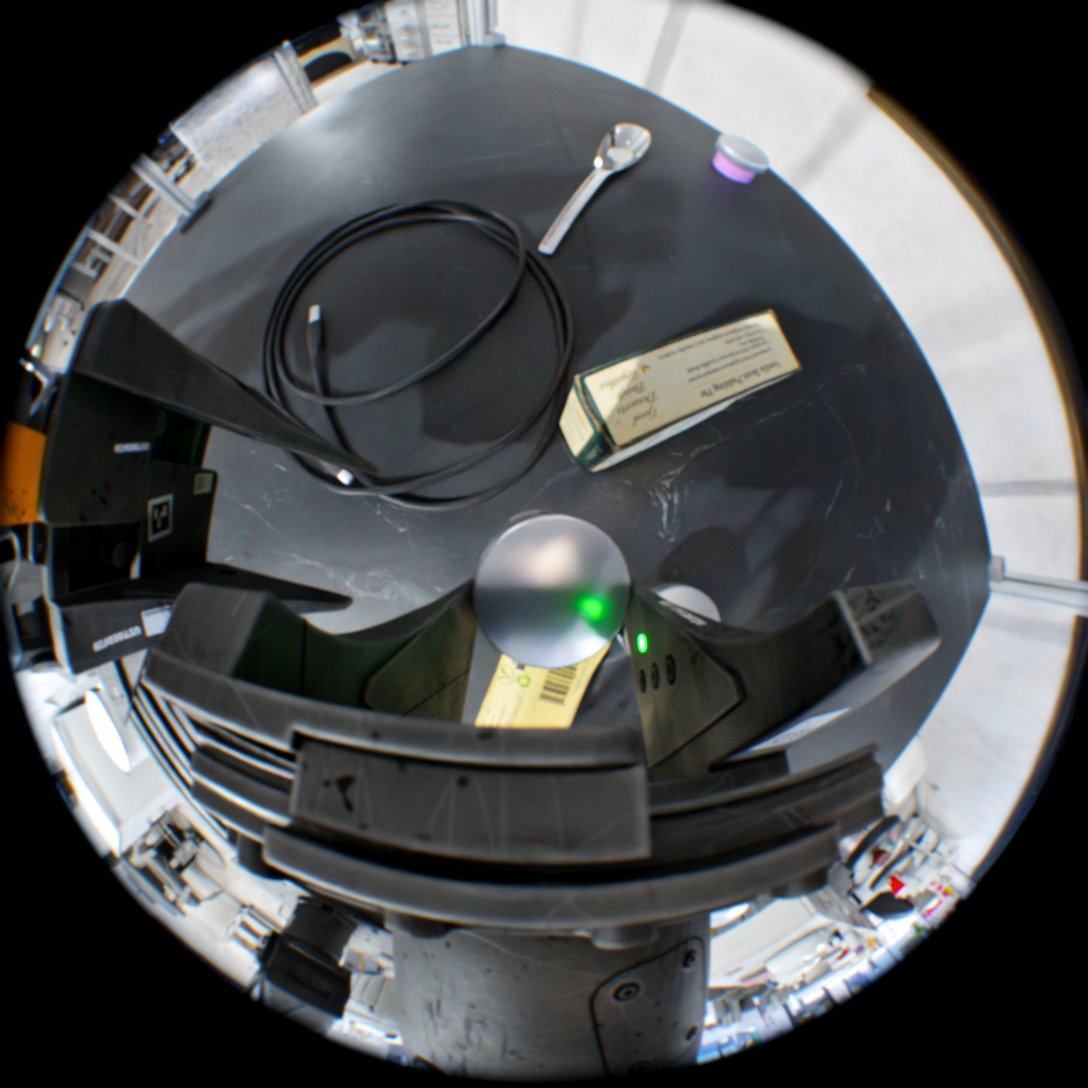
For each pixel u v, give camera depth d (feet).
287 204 0.694
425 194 0.722
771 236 0.766
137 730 0.593
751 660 0.178
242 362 0.717
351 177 0.703
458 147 0.716
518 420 0.756
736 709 0.189
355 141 0.691
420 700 0.269
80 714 1.294
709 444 0.774
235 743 0.721
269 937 0.320
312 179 0.693
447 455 0.753
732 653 0.200
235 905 3.433
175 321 0.687
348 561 0.750
